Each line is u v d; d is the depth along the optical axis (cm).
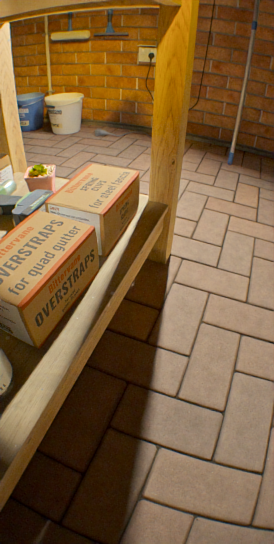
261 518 39.6
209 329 74.4
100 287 54.8
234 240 103.7
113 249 63.2
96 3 50.7
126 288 64.6
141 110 185.6
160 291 83.9
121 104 187.3
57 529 37.8
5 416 35.1
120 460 49.5
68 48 170.3
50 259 43.9
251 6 118.8
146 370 65.1
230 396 60.5
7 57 68.9
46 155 158.0
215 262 94.2
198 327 75.2
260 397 60.0
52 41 169.5
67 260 44.8
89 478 46.2
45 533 36.8
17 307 36.9
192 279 88.1
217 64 149.0
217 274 90.1
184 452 51.0
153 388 61.8
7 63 70.0
